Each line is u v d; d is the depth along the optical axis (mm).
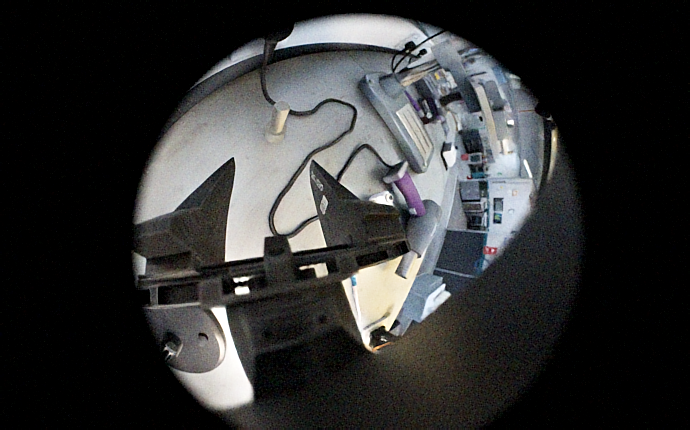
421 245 304
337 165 221
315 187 101
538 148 2410
